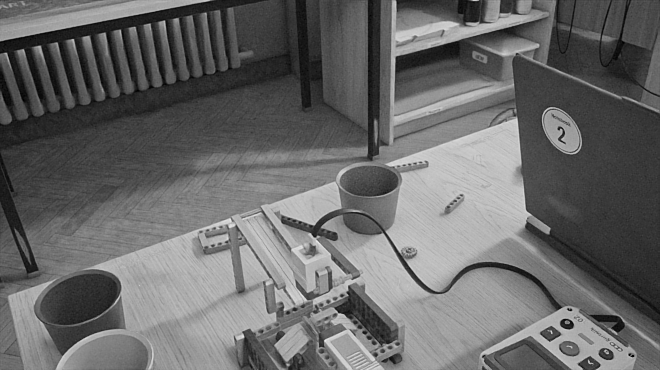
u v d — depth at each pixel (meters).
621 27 2.354
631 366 0.493
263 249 0.595
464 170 0.842
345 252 0.701
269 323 0.611
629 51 3.152
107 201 2.137
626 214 0.558
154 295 0.652
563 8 2.628
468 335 0.588
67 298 0.598
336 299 0.607
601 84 2.817
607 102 0.507
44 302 0.572
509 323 0.599
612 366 0.485
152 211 2.074
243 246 0.717
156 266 0.692
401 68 2.679
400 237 0.721
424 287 0.585
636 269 0.586
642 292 0.600
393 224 0.743
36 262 1.864
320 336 0.519
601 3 2.462
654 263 0.558
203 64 2.693
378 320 0.563
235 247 0.618
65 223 2.033
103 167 2.338
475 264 0.665
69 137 2.560
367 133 2.492
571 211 0.634
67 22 1.514
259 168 2.289
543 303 0.620
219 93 2.884
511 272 0.662
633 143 0.504
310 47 2.899
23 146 2.507
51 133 2.576
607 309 0.610
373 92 2.157
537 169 0.650
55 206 2.122
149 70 2.594
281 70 3.016
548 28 2.577
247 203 2.094
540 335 0.515
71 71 2.438
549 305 0.618
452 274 0.663
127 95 2.673
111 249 1.906
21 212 2.098
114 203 2.124
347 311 0.617
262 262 0.570
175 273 0.681
